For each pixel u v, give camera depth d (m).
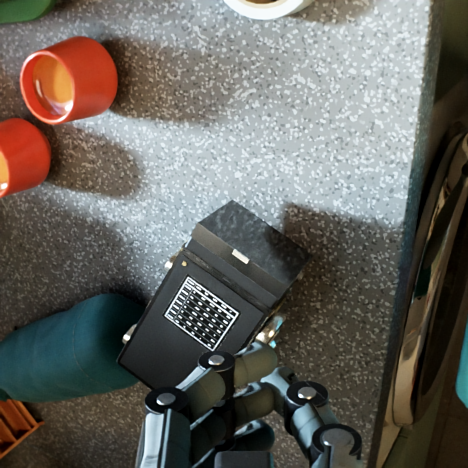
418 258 0.794
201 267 0.472
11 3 0.535
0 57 0.612
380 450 1.003
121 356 0.520
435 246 0.794
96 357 0.581
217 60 0.507
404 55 0.439
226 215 0.494
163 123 0.552
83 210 0.632
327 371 0.567
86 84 0.511
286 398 0.258
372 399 0.556
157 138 0.561
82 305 0.618
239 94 0.509
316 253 0.529
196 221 0.574
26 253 0.696
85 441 0.773
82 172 0.615
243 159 0.529
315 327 0.556
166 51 0.525
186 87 0.529
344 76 0.465
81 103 0.514
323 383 0.574
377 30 0.441
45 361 0.612
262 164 0.523
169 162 0.564
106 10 0.537
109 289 0.655
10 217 0.687
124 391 0.703
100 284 0.659
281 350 0.582
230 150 0.532
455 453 1.629
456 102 0.903
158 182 0.577
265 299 0.462
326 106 0.480
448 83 0.728
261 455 0.164
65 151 0.616
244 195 0.541
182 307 0.486
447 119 0.867
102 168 0.602
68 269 0.673
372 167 0.480
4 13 0.542
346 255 0.517
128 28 0.534
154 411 0.221
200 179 0.555
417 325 0.800
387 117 0.461
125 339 0.524
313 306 0.549
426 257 0.792
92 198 0.621
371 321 0.528
